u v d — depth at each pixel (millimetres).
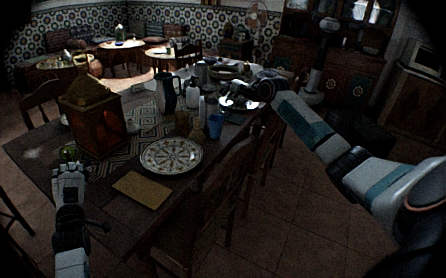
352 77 2772
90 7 3793
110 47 3180
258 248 1299
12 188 1472
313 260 1247
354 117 2002
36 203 1400
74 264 365
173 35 4190
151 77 3673
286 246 1320
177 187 697
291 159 2063
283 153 2134
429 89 2219
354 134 1777
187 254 693
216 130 908
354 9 2457
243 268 1191
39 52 3294
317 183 1813
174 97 1047
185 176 742
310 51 2877
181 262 760
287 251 1292
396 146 2430
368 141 1650
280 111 561
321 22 2377
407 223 120
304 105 537
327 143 464
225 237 1347
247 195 1325
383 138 1714
